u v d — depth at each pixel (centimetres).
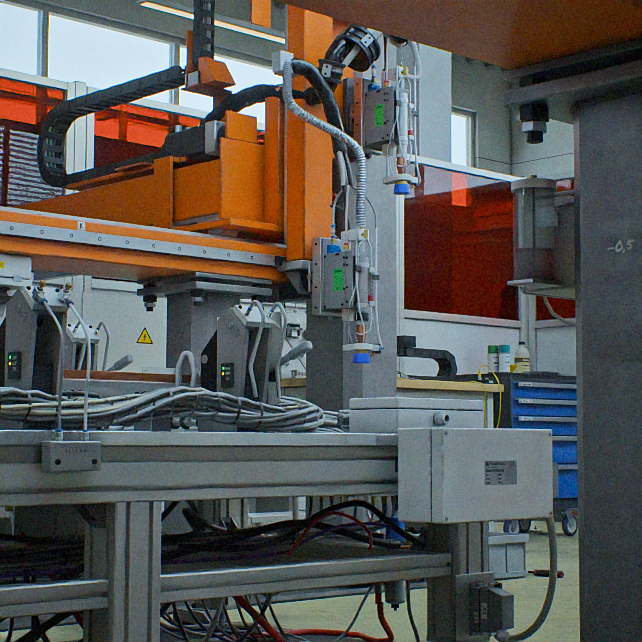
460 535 303.6
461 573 303.1
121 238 442.2
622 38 195.1
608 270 203.3
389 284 516.1
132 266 449.8
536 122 210.0
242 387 271.7
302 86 487.4
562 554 664.8
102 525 243.4
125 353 605.4
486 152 1353.5
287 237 488.4
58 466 230.1
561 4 180.1
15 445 229.4
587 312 205.6
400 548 316.5
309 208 484.7
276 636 282.4
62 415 235.9
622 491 199.3
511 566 544.7
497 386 750.9
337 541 338.9
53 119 577.1
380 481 289.4
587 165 207.2
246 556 277.7
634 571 197.0
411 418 301.6
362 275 467.9
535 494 296.1
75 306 589.2
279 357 275.2
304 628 396.9
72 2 1031.7
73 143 635.6
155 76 524.6
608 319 202.8
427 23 188.3
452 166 817.1
